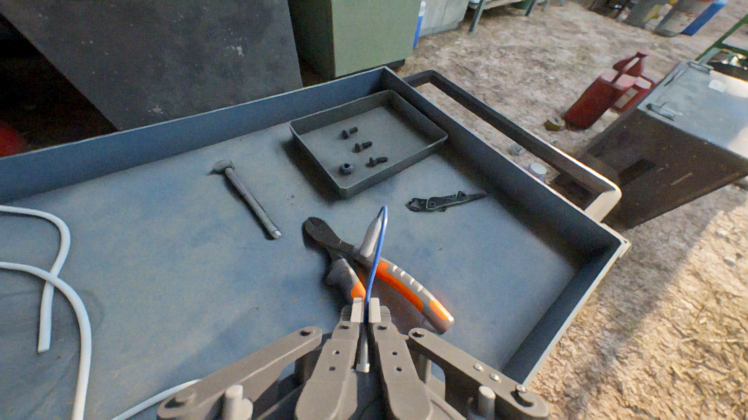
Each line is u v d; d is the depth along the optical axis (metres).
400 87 0.439
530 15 3.403
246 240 0.275
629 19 3.504
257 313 0.234
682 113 1.151
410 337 0.120
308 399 0.071
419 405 0.071
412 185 0.350
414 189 0.346
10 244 0.250
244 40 1.230
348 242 0.286
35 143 1.276
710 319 1.138
